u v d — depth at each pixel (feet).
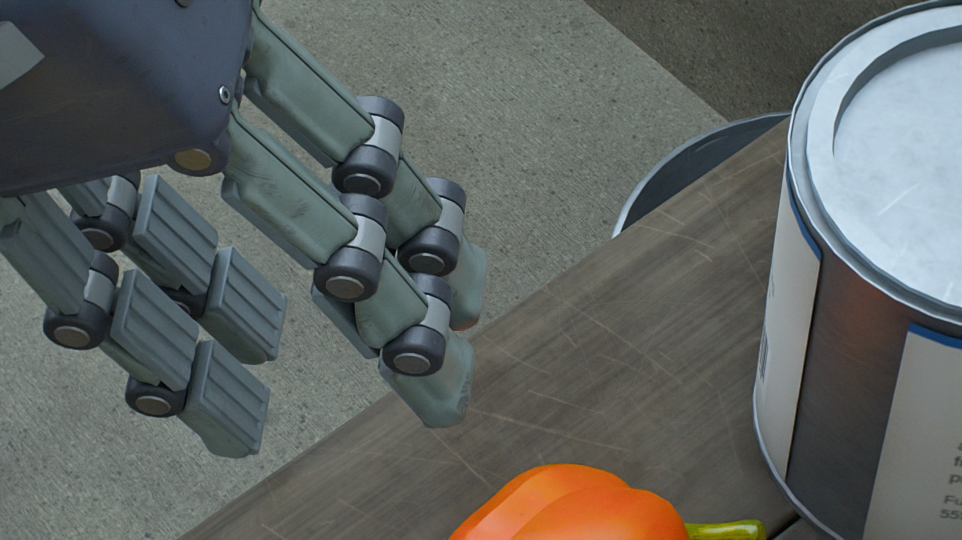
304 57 1.700
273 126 6.385
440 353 1.784
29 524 5.624
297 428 5.780
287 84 1.692
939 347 2.187
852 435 2.377
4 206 1.712
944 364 2.203
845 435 2.386
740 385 2.668
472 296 1.903
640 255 2.785
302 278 6.065
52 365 5.909
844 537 2.518
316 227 1.679
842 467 2.430
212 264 1.938
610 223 6.159
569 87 6.454
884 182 2.278
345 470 2.607
